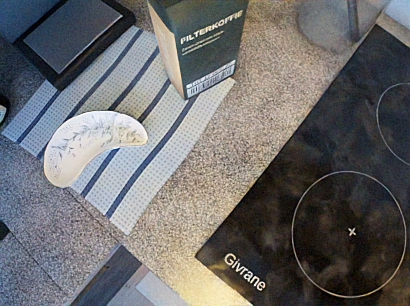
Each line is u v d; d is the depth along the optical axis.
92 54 0.399
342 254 0.350
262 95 0.410
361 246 0.352
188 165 0.383
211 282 0.345
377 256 0.348
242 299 0.340
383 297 0.335
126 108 0.403
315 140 0.389
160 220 0.364
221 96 0.408
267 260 0.348
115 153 0.386
